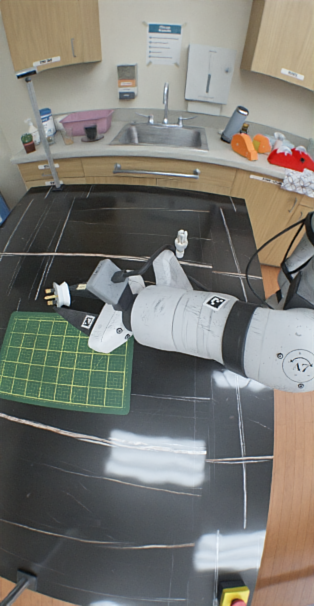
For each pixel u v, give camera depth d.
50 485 0.434
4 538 0.333
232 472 0.470
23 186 1.749
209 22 0.583
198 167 1.035
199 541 0.378
